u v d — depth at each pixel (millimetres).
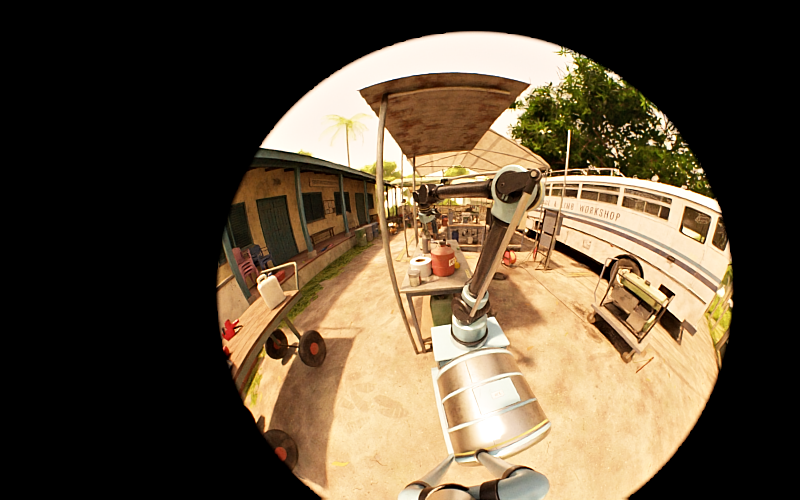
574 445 564
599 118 2147
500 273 2784
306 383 676
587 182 2764
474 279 526
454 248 1627
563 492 273
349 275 2465
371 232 4798
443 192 476
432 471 139
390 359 1171
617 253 2479
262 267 1191
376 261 3099
